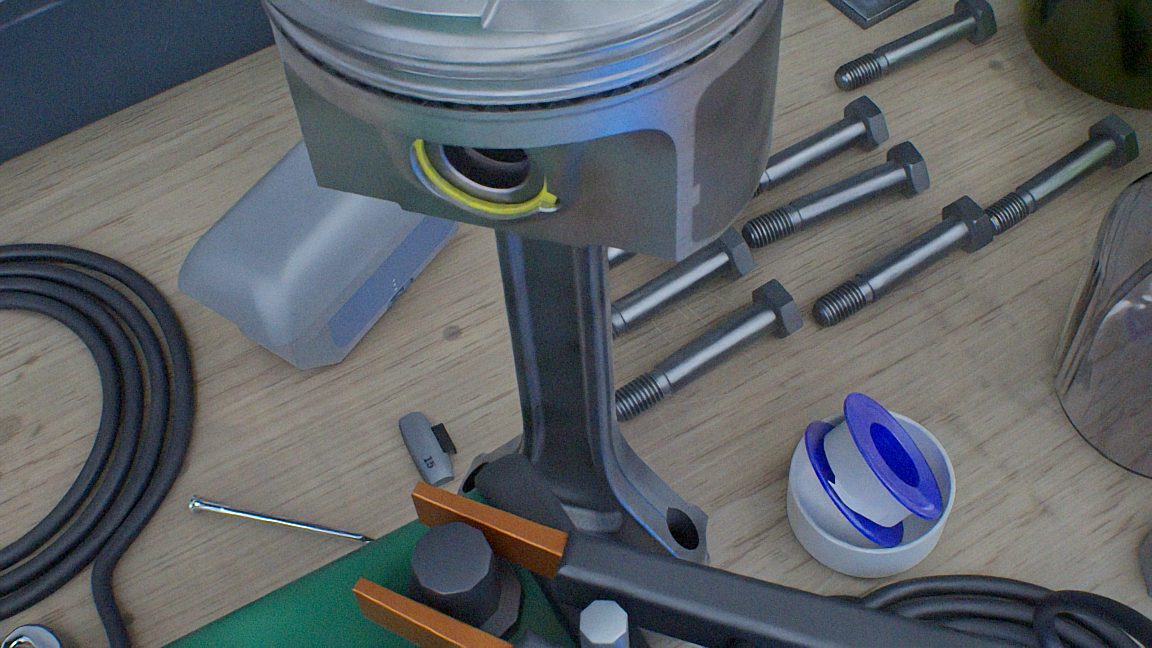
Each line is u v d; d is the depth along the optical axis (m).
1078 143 0.565
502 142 0.210
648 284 0.512
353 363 0.515
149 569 0.466
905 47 0.583
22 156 0.590
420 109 0.207
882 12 0.609
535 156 0.232
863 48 0.604
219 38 0.603
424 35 0.194
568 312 0.316
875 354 0.506
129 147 0.589
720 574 0.269
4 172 0.585
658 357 0.510
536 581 0.295
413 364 0.513
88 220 0.565
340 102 0.217
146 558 0.469
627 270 0.535
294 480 0.486
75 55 0.568
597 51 0.194
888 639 0.258
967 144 0.567
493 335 0.520
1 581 0.457
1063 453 0.477
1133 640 0.428
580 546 0.273
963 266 0.529
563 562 0.272
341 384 0.509
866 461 0.422
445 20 0.191
